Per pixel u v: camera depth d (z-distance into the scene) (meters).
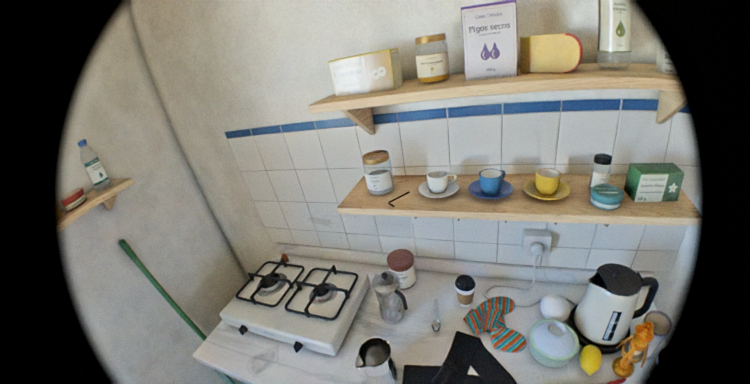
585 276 0.896
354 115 0.762
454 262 1.055
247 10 0.833
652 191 0.576
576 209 0.624
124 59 0.993
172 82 1.090
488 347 0.801
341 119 0.921
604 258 0.857
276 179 1.163
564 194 0.661
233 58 0.940
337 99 0.689
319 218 1.197
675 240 0.737
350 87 0.706
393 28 0.735
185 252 1.309
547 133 0.736
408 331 0.901
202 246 1.400
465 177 0.859
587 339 0.721
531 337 0.742
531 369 0.715
